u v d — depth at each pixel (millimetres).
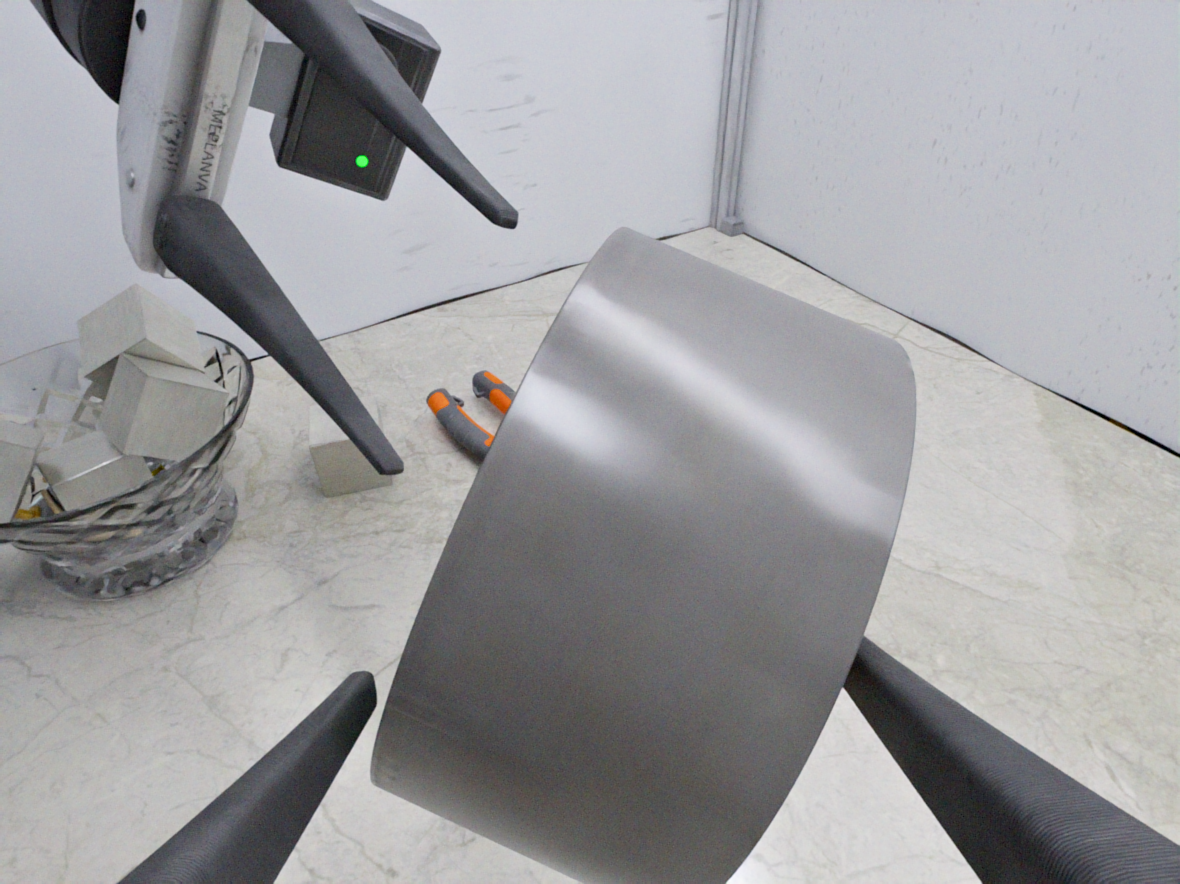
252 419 639
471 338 733
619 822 93
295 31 182
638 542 86
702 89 814
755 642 85
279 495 564
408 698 92
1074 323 608
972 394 643
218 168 248
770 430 91
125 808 384
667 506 87
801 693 85
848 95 717
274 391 670
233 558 516
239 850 74
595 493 87
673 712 86
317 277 702
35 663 453
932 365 678
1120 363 592
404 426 626
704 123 839
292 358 201
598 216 830
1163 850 51
